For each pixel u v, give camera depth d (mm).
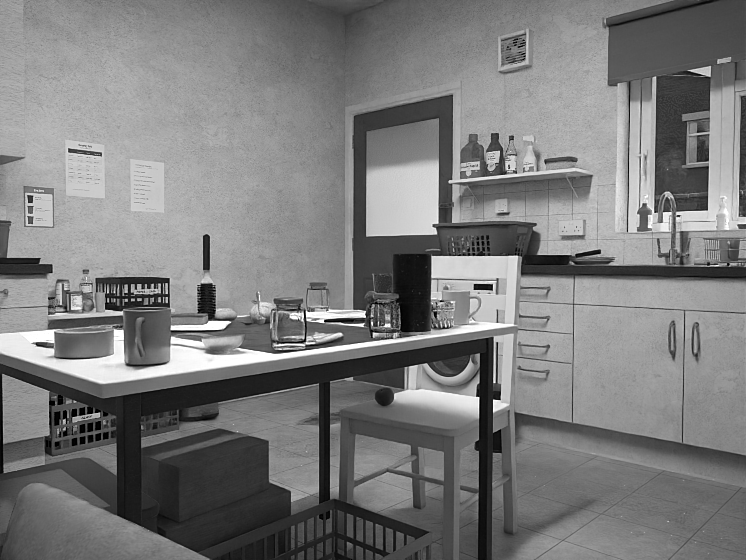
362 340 1453
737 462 2648
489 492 1820
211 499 1658
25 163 3262
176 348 1320
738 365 2581
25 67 3252
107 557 468
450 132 4239
